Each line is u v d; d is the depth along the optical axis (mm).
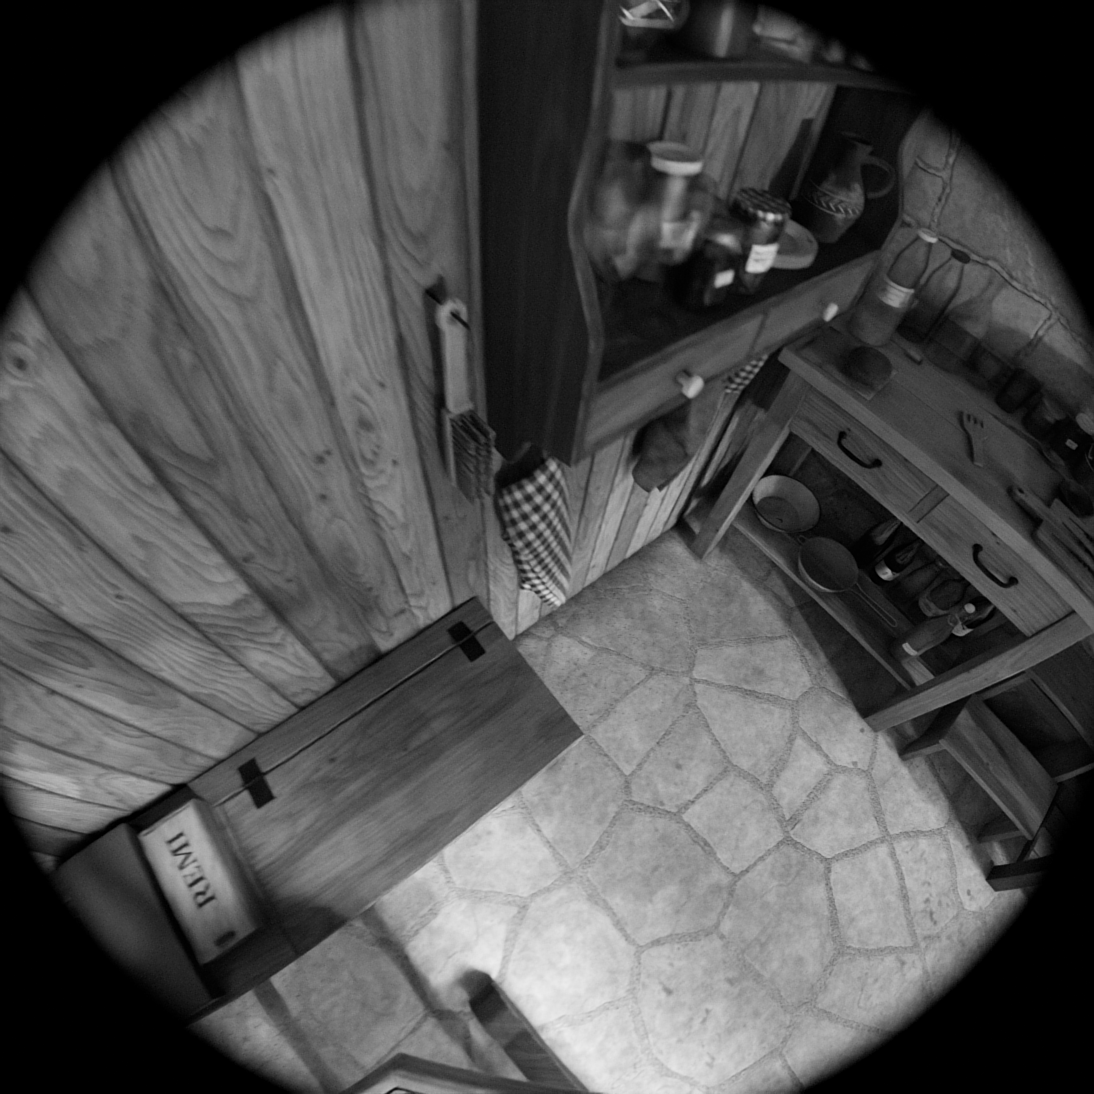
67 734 626
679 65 343
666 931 1231
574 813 1369
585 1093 551
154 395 424
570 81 331
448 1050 1064
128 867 797
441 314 511
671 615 1693
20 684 516
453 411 636
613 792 1402
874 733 1526
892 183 654
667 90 529
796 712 1549
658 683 1571
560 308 486
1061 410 983
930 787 1443
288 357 488
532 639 1618
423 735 1020
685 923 1242
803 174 799
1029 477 963
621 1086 1039
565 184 393
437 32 349
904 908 1265
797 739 1506
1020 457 992
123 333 371
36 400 353
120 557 520
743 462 1418
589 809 1376
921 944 1211
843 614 1507
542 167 402
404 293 521
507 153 423
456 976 1152
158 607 597
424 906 1229
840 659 1649
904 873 1314
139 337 382
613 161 557
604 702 1531
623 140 542
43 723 581
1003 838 1266
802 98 653
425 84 378
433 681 1078
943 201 1015
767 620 1706
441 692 1067
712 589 1753
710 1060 1073
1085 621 829
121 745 725
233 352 447
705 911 1258
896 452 1048
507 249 500
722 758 1467
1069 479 941
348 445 628
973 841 1359
